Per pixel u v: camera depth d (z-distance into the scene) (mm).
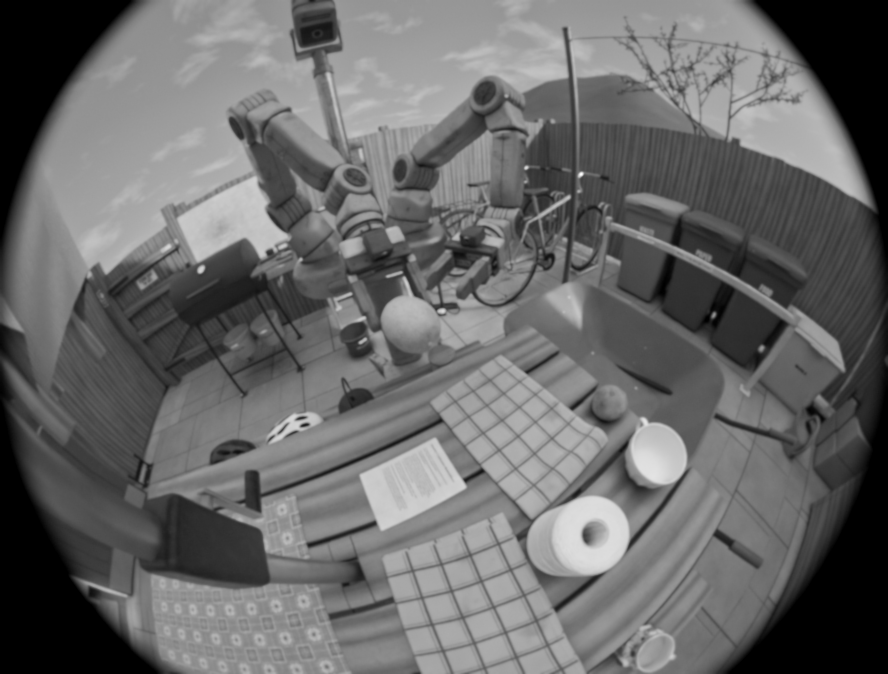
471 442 466
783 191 531
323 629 190
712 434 824
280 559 165
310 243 615
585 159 2098
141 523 53
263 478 427
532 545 264
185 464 1080
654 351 849
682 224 1173
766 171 596
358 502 392
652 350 857
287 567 163
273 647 136
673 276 1426
